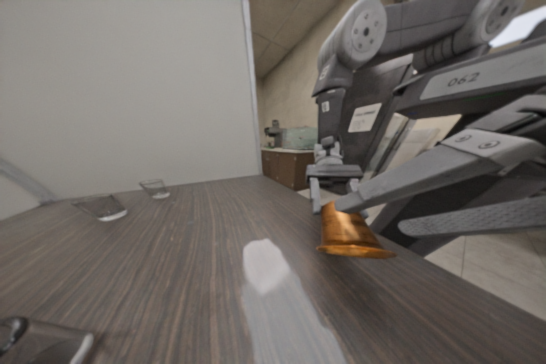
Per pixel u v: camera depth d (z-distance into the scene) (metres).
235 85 0.500
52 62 0.301
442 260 0.803
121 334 0.126
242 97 0.533
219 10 0.384
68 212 0.347
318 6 1.173
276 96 2.294
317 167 0.255
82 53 0.313
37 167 0.369
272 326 0.132
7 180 0.342
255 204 0.399
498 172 0.336
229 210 0.362
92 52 0.319
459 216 0.108
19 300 0.153
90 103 0.357
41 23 0.274
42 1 0.263
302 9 1.199
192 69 0.420
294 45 1.636
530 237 1.009
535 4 1.146
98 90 0.352
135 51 0.349
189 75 0.424
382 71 1.037
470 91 0.218
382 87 1.068
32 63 0.290
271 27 1.386
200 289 0.165
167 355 0.114
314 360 0.111
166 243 0.241
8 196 0.334
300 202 0.415
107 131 0.399
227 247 0.233
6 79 0.286
